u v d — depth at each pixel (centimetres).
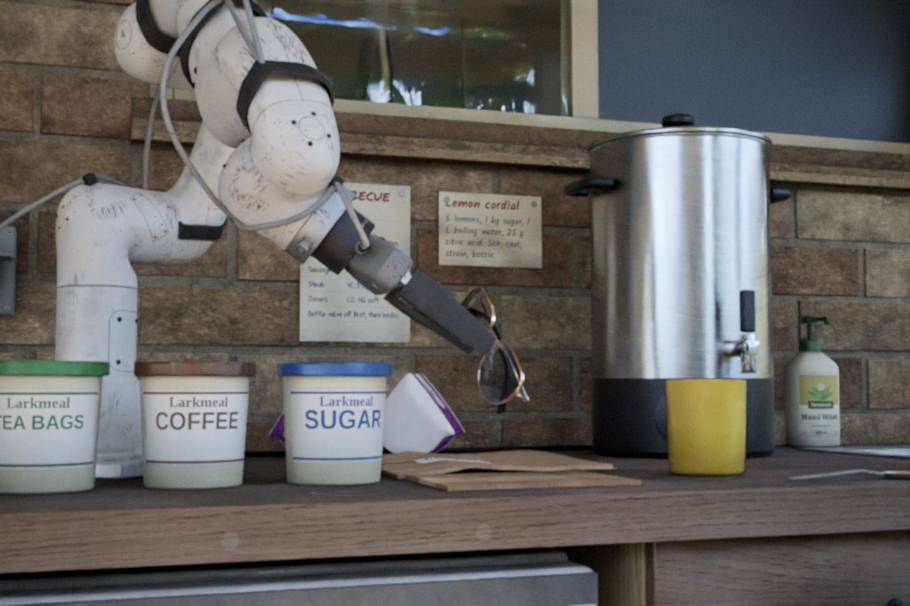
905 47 199.9
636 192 143.9
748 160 144.2
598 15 181.6
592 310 151.2
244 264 151.8
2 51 144.1
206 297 150.1
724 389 113.9
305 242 101.3
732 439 114.1
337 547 88.6
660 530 97.3
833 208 181.5
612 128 180.2
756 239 144.4
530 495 94.6
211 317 150.1
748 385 141.8
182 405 99.5
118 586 89.8
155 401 100.1
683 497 98.2
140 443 119.4
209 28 106.0
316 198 101.0
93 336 119.0
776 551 104.2
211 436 100.1
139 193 124.6
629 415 142.8
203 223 127.8
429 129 161.1
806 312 178.6
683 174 141.9
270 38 101.0
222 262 151.1
